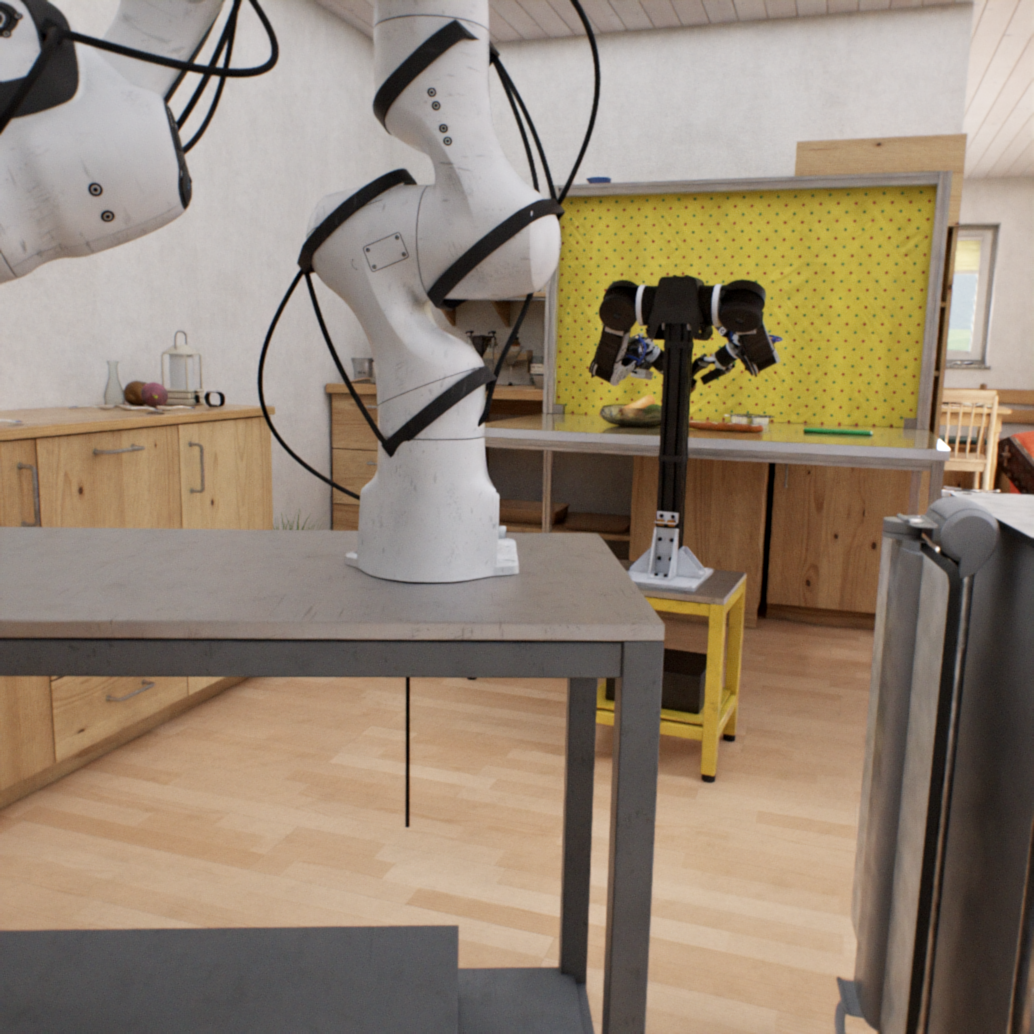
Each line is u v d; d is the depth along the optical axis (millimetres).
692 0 3718
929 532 1064
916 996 996
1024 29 3961
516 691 3011
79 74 609
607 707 2487
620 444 2830
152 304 3058
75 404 2783
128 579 940
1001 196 7156
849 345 3377
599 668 831
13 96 537
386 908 1826
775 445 2677
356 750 2543
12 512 2065
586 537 1206
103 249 636
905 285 3290
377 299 928
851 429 3202
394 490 959
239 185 3440
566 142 4240
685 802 2287
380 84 904
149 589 903
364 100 4249
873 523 3666
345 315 4229
